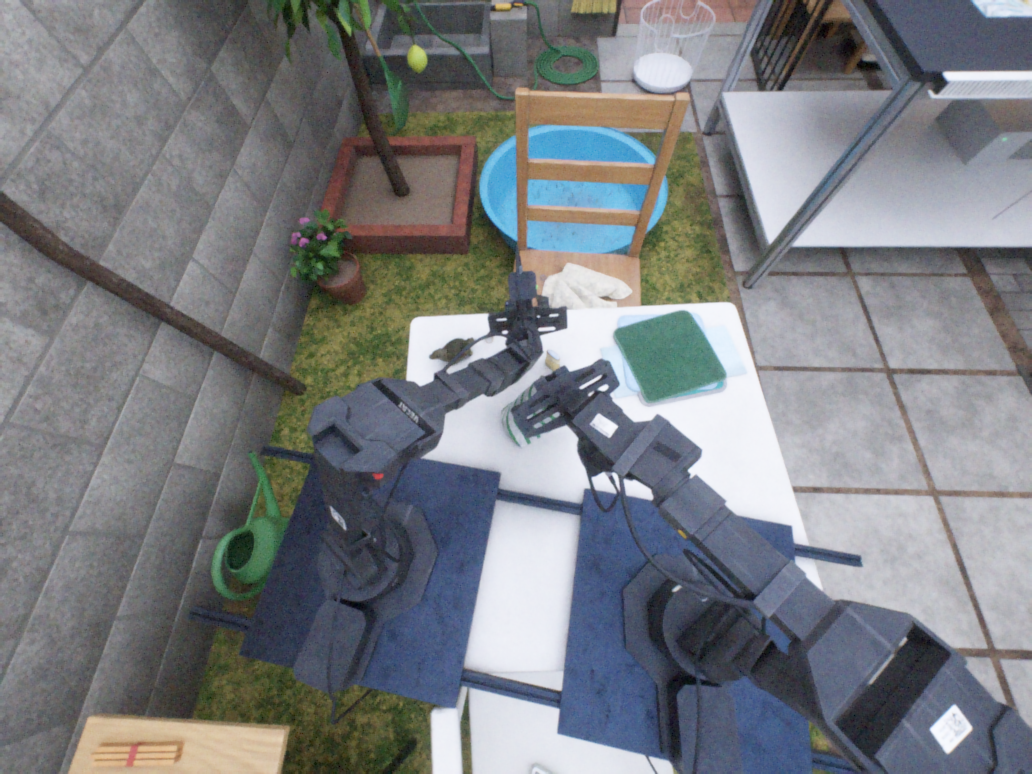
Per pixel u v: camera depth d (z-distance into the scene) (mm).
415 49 1070
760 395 829
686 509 339
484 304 1800
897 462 1461
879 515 1390
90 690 928
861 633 270
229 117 1325
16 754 790
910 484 1428
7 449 772
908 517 1384
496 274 1866
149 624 1074
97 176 927
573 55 2533
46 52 820
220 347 1215
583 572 682
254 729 623
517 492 745
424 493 744
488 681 629
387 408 404
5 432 770
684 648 545
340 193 1950
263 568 1249
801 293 1769
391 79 2126
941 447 1477
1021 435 1485
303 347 1740
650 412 821
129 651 1020
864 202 1667
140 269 1033
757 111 1921
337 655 599
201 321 1230
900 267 1810
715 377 836
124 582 1005
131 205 1009
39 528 826
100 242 935
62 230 857
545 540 729
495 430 816
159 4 1066
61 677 868
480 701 853
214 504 1294
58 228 850
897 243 1575
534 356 602
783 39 2553
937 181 1703
